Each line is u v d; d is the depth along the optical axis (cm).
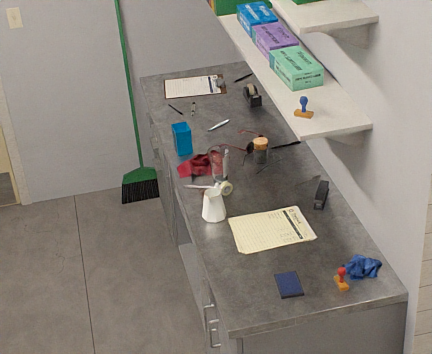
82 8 413.4
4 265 419.5
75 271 410.8
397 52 223.3
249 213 291.8
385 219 257.3
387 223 256.2
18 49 417.2
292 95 273.1
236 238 278.6
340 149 290.5
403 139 230.4
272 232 280.0
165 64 442.2
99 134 456.5
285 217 287.4
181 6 425.8
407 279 247.7
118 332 368.9
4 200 465.5
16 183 461.1
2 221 455.6
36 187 465.7
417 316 246.5
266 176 313.1
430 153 213.8
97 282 401.8
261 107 365.0
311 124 254.1
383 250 264.6
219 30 438.8
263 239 276.8
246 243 275.5
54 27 415.4
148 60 438.4
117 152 465.9
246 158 326.2
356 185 280.0
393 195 246.4
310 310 244.3
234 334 240.0
